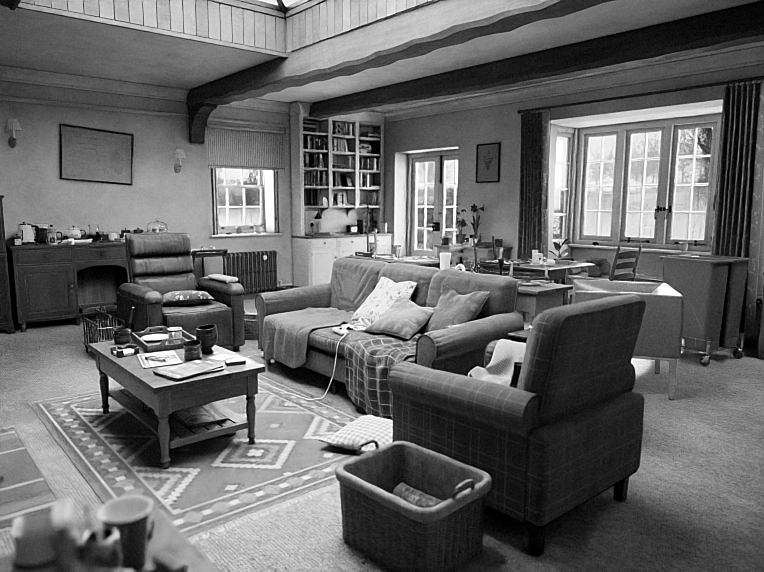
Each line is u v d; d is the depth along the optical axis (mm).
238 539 2335
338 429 3463
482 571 2137
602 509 2575
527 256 7190
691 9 4199
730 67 5438
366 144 9211
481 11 3769
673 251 6718
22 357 5065
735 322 5005
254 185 8446
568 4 3420
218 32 5038
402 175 9184
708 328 4834
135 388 3126
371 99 7184
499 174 7567
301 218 8324
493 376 2909
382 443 3055
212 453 3124
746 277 5448
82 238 6551
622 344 2416
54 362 4910
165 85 6982
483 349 3576
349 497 2274
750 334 5445
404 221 9318
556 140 7332
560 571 2139
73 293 6304
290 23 5379
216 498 2648
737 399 4038
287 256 8525
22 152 6272
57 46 5256
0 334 5944
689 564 2183
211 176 7695
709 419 3660
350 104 7504
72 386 4271
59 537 793
